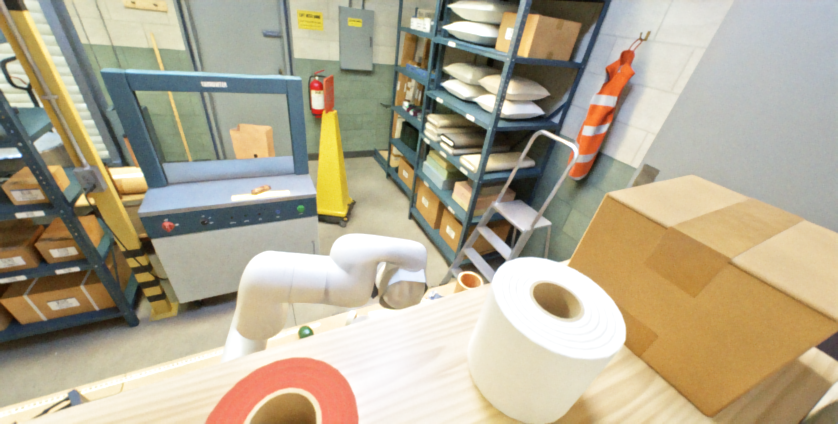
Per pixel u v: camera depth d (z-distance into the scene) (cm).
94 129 291.4
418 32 264.5
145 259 171.4
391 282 52.0
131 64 281.4
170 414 24.5
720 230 30.1
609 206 34.5
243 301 46.0
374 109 402.9
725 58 123.8
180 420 24.2
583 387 24.3
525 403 25.7
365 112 400.0
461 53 298.3
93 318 172.1
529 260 29.9
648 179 155.1
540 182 234.9
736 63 121.1
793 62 108.2
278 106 360.9
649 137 164.5
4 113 114.6
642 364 33.8
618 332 23.8
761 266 25.7
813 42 103.8
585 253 38.1
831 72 101.4
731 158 126.2
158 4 266.6
